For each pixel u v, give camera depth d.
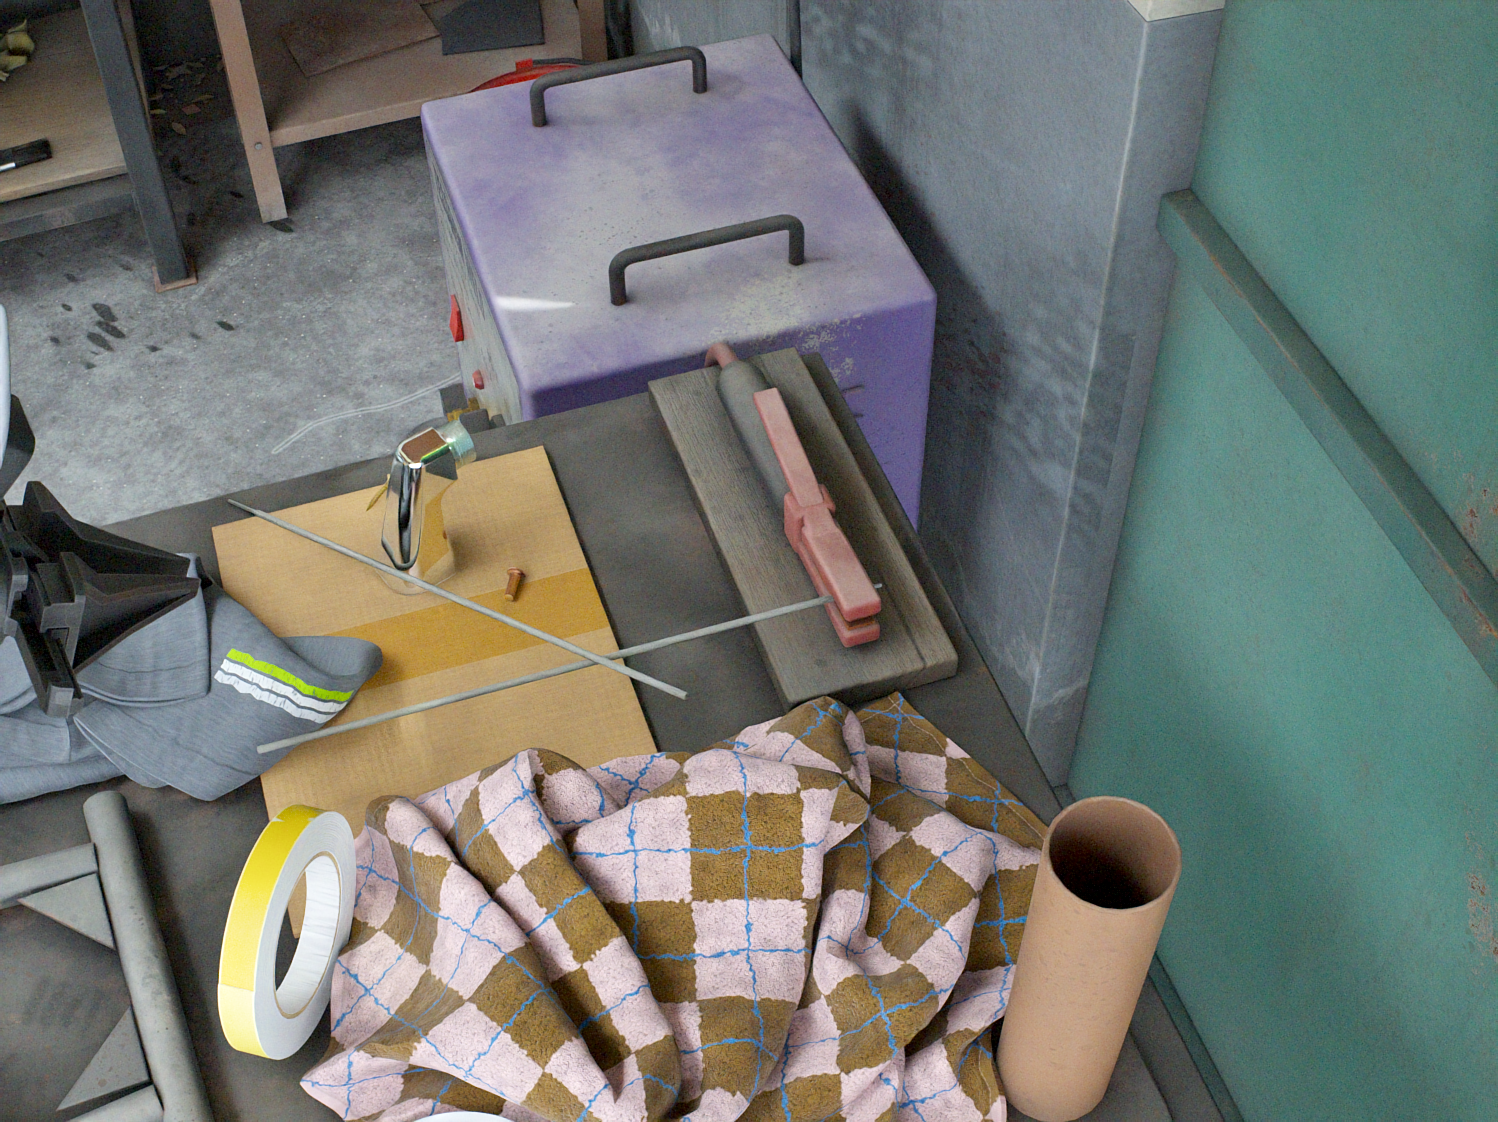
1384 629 1.123
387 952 0.911
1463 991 1.125
